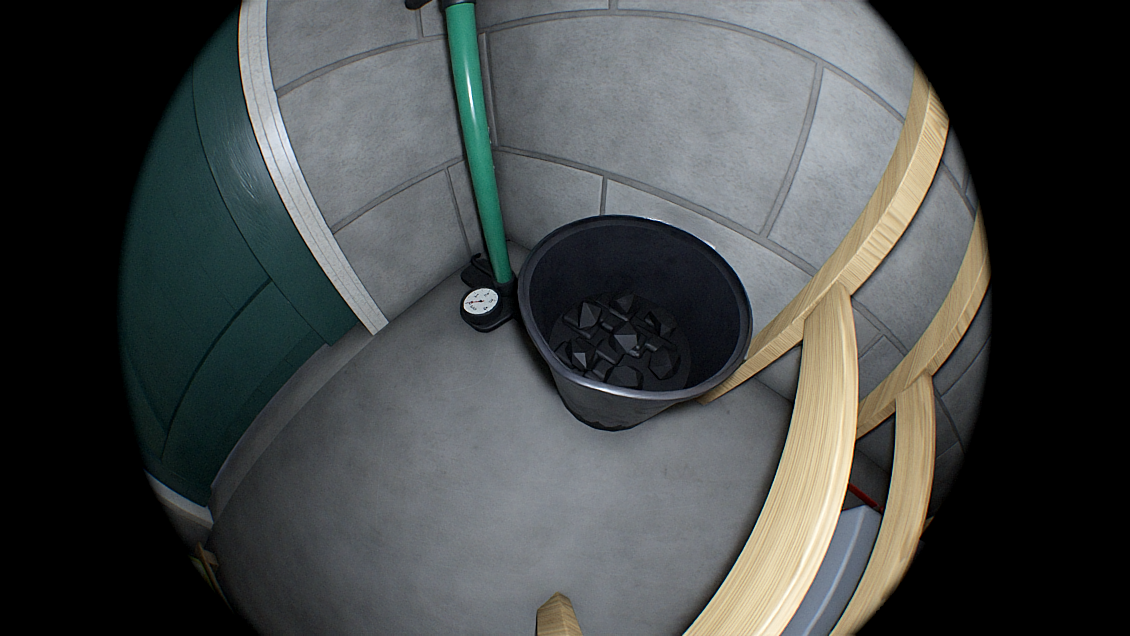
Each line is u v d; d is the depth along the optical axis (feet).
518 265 1.831
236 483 0.662
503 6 0.720
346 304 1.368
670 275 1.064
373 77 0.723
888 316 0.487
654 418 1.152
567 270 1.065
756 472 0.912
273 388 1.102
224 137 0.334
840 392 0.286
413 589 0.635
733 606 0.171
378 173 1.038
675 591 0.630
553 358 0.616
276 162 0.598
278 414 1.083
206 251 0.502
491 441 1.112
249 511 0.584
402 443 1.084
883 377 0.568
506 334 1.478
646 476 0.987
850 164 0.402
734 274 0.796
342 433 1.080
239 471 0.733
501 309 1.515
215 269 0.585
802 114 0.440
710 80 0.582
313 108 0.598
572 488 0.977
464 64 0.661
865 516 0.250
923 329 0.322
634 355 1.014
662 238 0.997
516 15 0.741
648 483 0.966
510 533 0.855
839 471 0.198
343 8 0.352
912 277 0.337
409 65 0.809
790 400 1.096
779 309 0.921
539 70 0.932
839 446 0.223
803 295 0.617
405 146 1.071
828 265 0.510
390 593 0.593
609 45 0.689
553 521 0.889
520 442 1.110
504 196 1.711
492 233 1.258
